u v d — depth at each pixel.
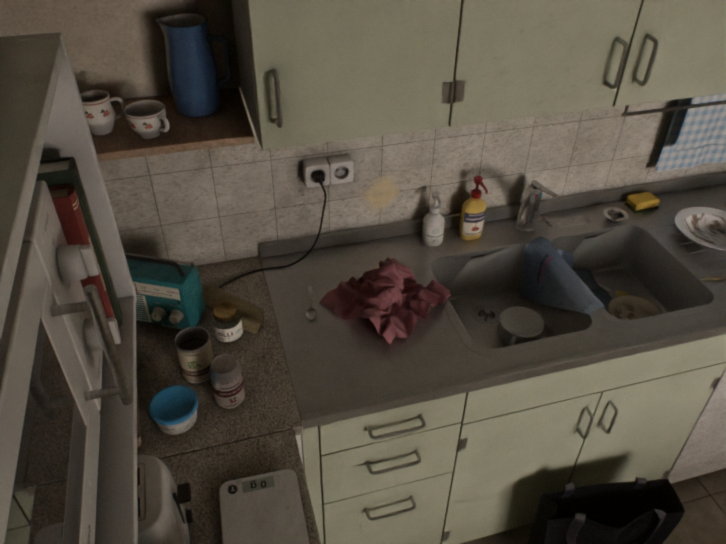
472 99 1.324
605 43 1.332
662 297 1.900
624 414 1.778
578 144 1.887
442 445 1.613
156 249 1.699
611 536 1.732
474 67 1.280
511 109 1.367
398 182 1.788
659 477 2.097
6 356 0.459
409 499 1.730
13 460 0.431
